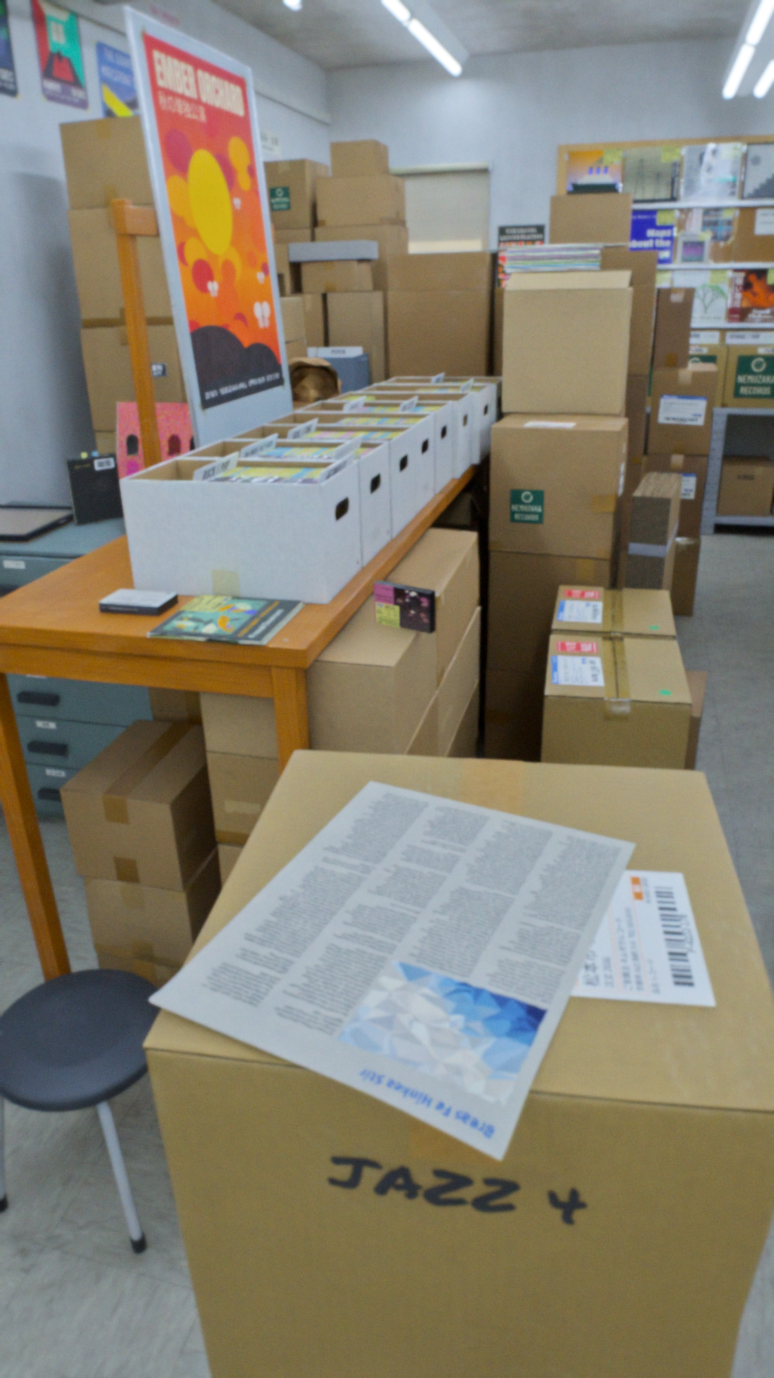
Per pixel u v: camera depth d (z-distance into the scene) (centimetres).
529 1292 52.4
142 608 148.1
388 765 76.8
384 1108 47.8
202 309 198.2
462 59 513.0
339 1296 55.7
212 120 199.9
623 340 252.7
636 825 67.3
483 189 550.7
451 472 239.6
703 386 376.1
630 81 508.1
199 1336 136.2
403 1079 46.4
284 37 469.3
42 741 258.6
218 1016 50.7
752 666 363.3
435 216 564.1
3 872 249.7
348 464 157.8
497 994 51.7
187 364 192.5
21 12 284.2
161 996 52.1
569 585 257.2
